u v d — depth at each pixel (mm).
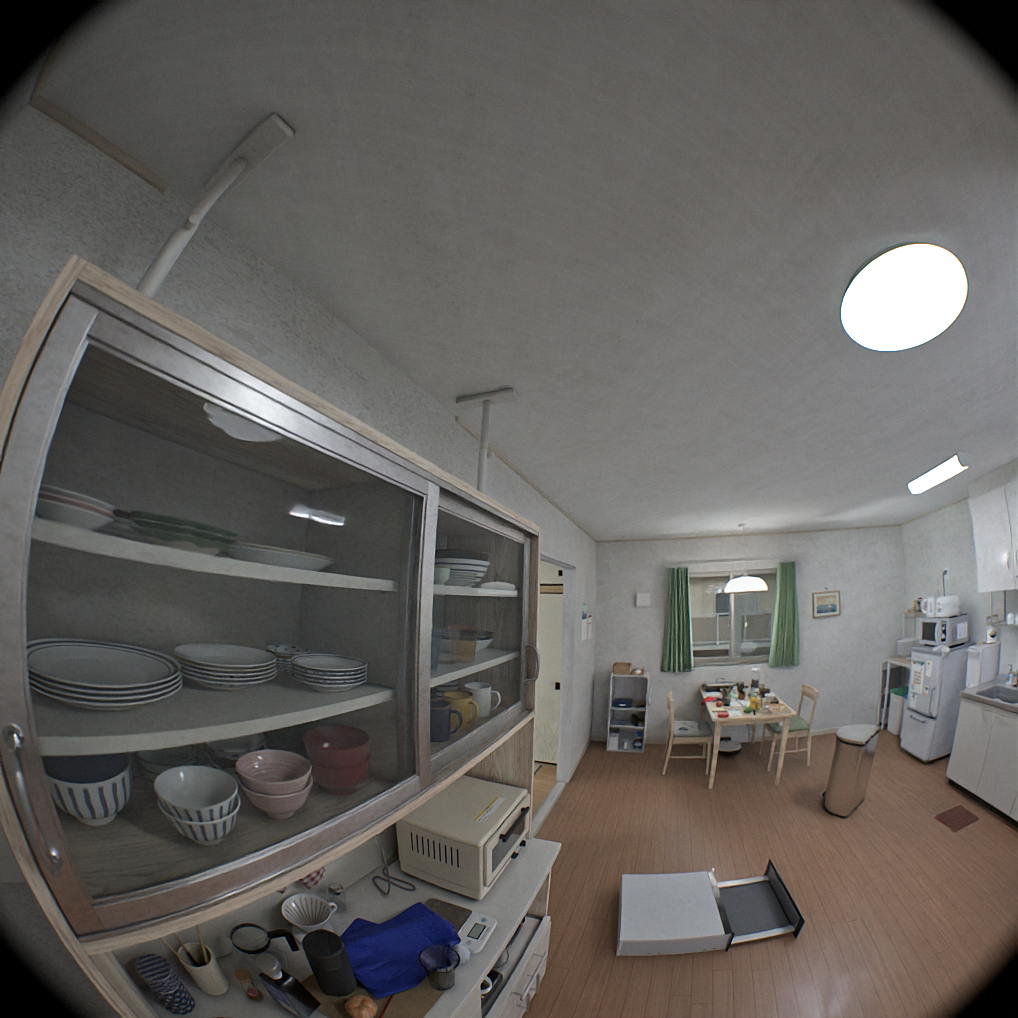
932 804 959
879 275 425
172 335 216
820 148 269
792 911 773
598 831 2031
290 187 428
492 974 539
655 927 943
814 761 2368
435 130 373
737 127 300
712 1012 401
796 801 1842
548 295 778
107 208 217
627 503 2639
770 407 1158
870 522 2945
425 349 991
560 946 975
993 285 260
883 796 1387
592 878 1510
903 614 2629
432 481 632
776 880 1042
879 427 1116
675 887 1207
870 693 2748
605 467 1926
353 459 461
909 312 444
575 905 1280
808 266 535
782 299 656
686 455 1693
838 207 364
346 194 475
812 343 774
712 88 246
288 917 393
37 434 112
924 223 275
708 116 298
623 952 872
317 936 324
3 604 80
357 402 915
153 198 295
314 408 391
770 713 2385
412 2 144
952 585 1943
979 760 781
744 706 2664
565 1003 613
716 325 805
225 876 185
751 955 644
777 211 435
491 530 917
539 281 734
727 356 923
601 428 1476
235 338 559
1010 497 978
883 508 2365
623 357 1000
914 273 359
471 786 981
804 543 3468
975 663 1268
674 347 924
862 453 1395
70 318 119
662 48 203
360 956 376
